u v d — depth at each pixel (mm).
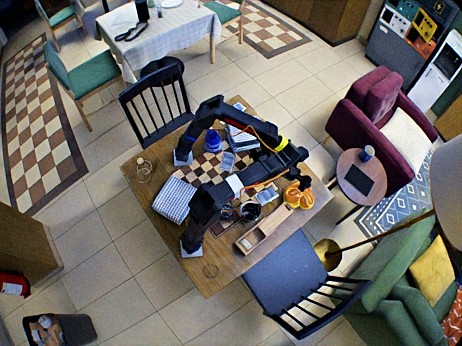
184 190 1105
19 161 2030
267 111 2277
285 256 1328
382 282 1103
